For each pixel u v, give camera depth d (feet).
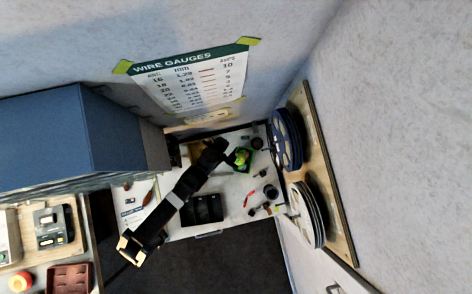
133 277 5.557
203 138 3.436
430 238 0.893
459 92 0.661
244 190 3.363
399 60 0.835
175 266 5.590
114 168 1.326
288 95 2.226
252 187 3.368
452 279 0.843
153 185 3.313
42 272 2.823
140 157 1.748
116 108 1.537
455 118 0.689
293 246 4.341
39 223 2.700
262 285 5.561
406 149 0.901
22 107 1.167
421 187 0.874
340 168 1.499
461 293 0.821
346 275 1.679
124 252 2.031
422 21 0.720
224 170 3.390
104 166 1.228
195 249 5.635
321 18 1.153
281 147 2.069
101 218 5.573
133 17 0.850
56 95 1.174
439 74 0.705
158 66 1.228
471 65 0.617
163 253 5.619
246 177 3.382
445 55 0.675
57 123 1.160
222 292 5.537
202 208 3.322
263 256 5.630
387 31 0.859
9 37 0.816
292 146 1.906
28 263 2.776
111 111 1.456
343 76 1.212
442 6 0.655
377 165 1.105
